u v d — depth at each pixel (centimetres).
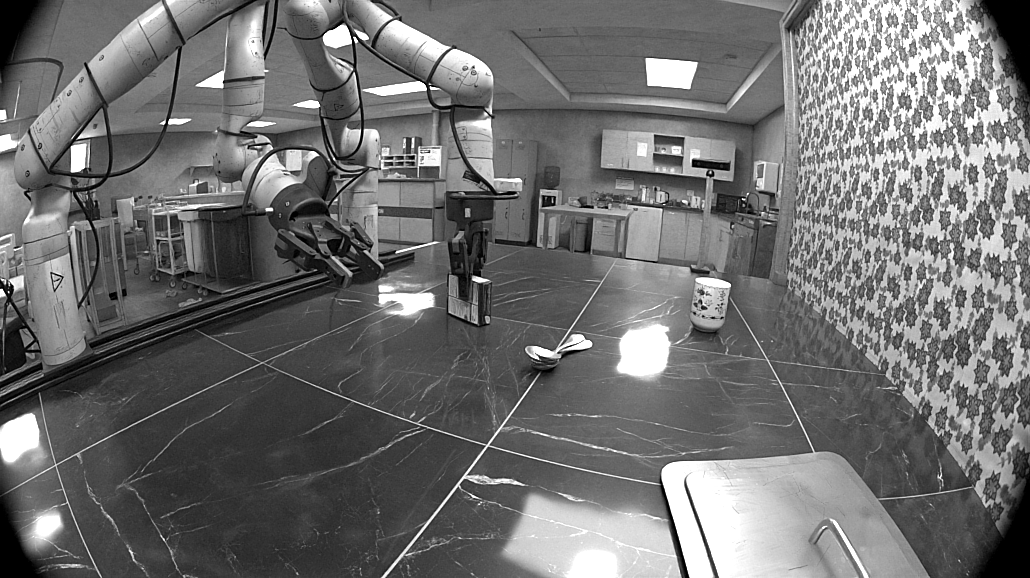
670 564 20.7
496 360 51.5
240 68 42.6
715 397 42.6
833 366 49.3
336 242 47.3
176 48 32.7
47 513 10.1
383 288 81.9
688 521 23.8
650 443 34.5
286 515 22.7
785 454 30.7
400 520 24.4
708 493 26.0
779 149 400.3
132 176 517.8
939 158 29.8
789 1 163.8
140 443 24.5
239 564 17.2
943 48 21.0
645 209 566.6
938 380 29.1
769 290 97.9
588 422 38.2
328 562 19.6
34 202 23.3
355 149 78.7
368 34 52.4
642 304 79.4
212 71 341.1
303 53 55.1
